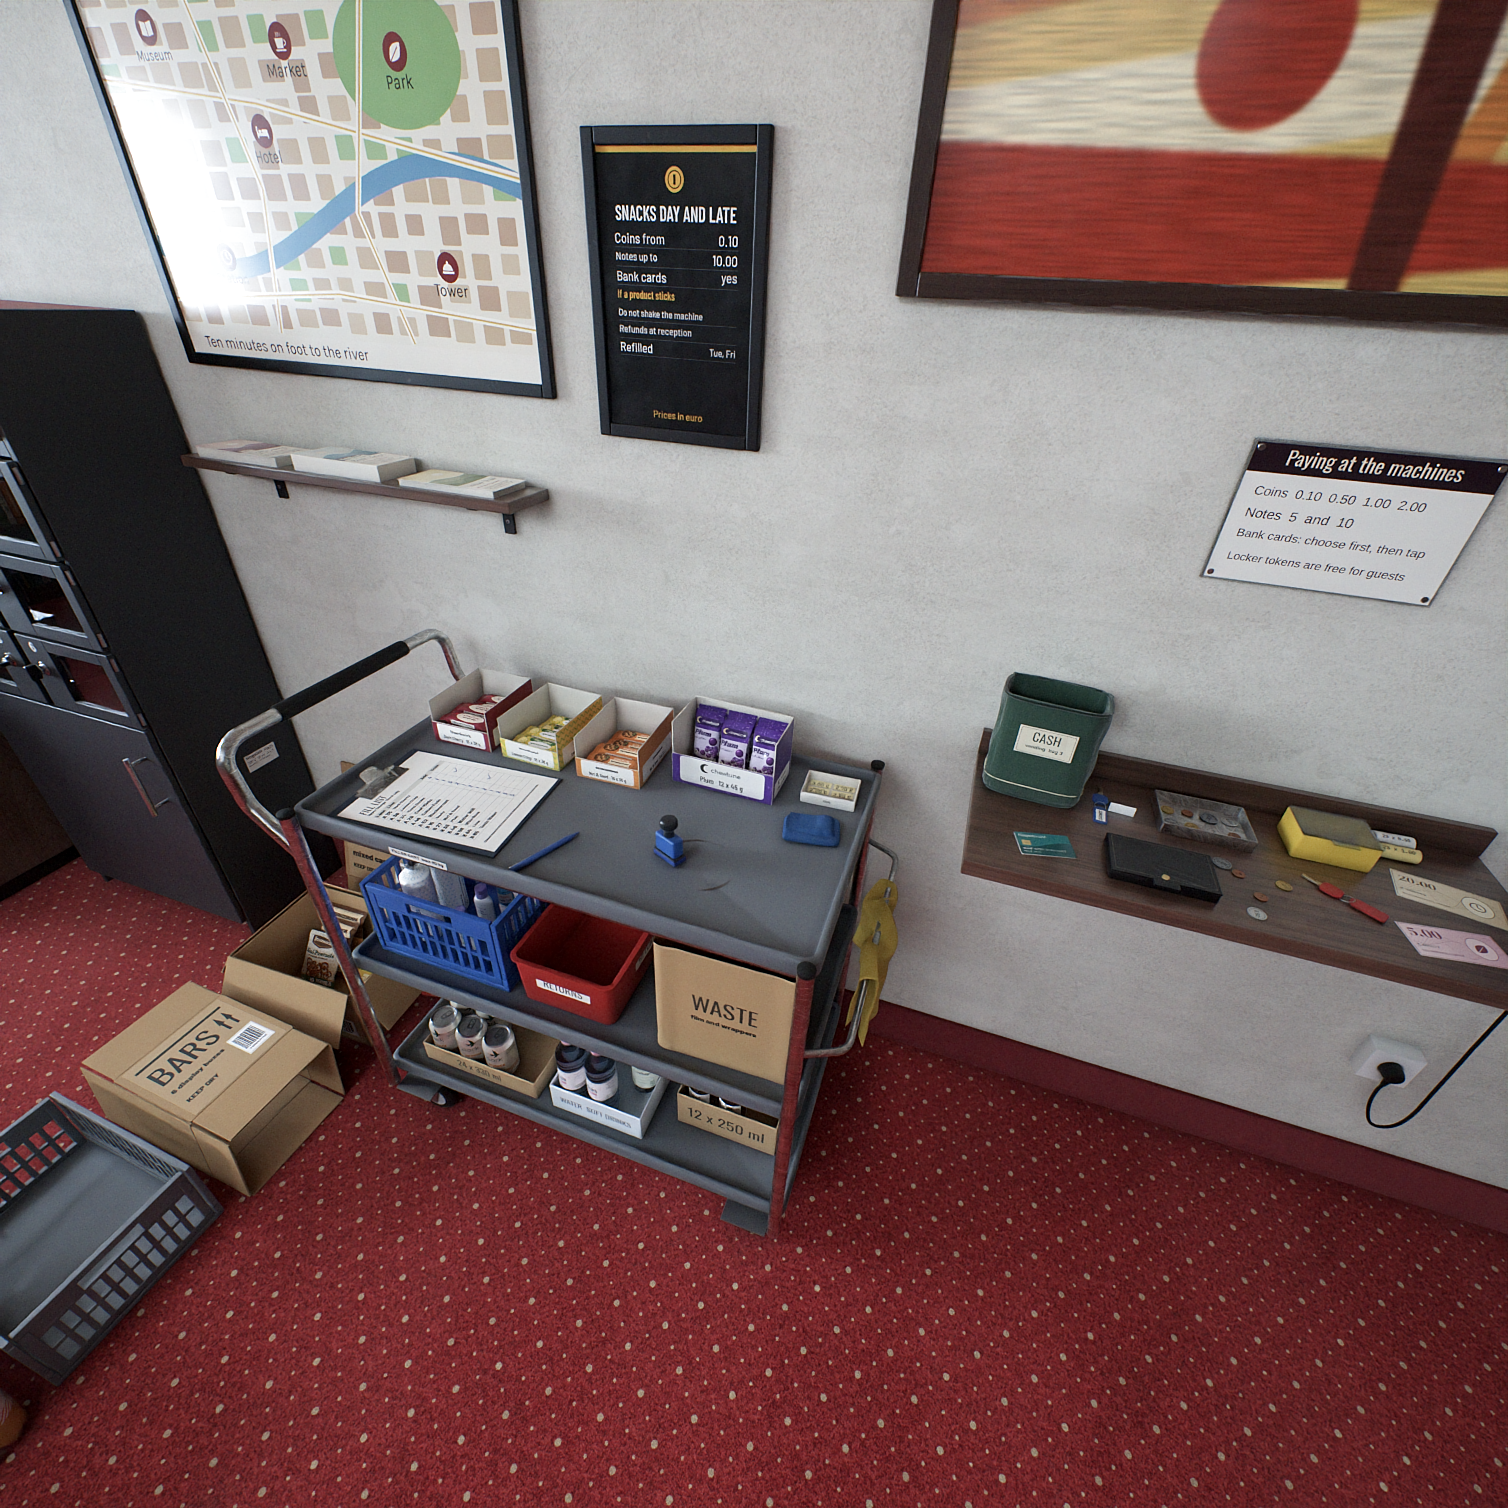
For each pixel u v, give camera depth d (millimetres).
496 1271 1367
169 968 1922
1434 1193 1516
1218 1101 1596
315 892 1219
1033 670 1228
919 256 957
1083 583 1129
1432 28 731
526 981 1275
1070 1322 1340
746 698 1453
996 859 1071
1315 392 918
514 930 1376
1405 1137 1478
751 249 1037
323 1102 1627
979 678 1267
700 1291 1355
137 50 1178
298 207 1226
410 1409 1194
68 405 1372
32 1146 1423
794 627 1335
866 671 1333
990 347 1008
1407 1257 1461
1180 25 786
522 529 1421
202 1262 1357
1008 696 1130
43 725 1769
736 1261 1399
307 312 1323
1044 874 1047
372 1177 1499
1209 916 989
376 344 1310
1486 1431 1234
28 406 1317
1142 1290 1390
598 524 1359
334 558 1627
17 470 1319
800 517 1223
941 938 1616
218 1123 1398
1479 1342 1343
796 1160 1389
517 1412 1197
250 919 2002
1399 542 965
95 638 1501
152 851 1931
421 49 1043
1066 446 1040
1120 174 863
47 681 1654
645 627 1445
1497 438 884
